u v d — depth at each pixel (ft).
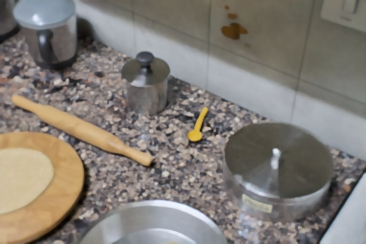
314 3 2.866
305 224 2.893
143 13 3.721
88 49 4.127
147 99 3.442
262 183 2.819
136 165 3.214
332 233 2.837
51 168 3.021
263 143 3.039
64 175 2.999
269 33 3.152
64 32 3.740
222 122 3.501
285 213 2.838
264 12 3.091
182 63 3.763
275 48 3.186
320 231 2.861
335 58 2.976
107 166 3.208
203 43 3.526
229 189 2.977
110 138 3.225
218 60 3.529
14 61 4.004
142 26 3.803
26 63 3.987
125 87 3.778
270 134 3.096
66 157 3.103
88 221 2.907
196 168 3.195
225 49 3.436
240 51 3.367
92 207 2.978
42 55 3.646
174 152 3.295
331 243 2.791
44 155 3.097
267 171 2.880
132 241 2.798
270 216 2.867
